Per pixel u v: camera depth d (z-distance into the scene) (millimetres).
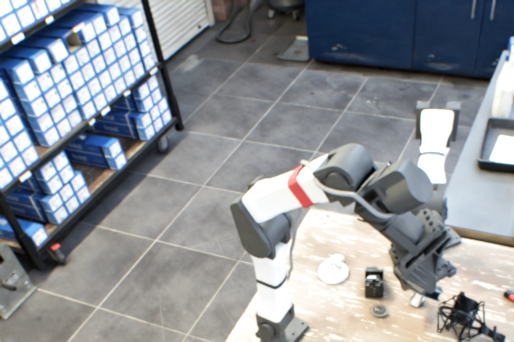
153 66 3127
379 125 3480
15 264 2611
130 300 2629
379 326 1365
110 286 2706
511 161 1744
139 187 3256
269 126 3591
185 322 2502
